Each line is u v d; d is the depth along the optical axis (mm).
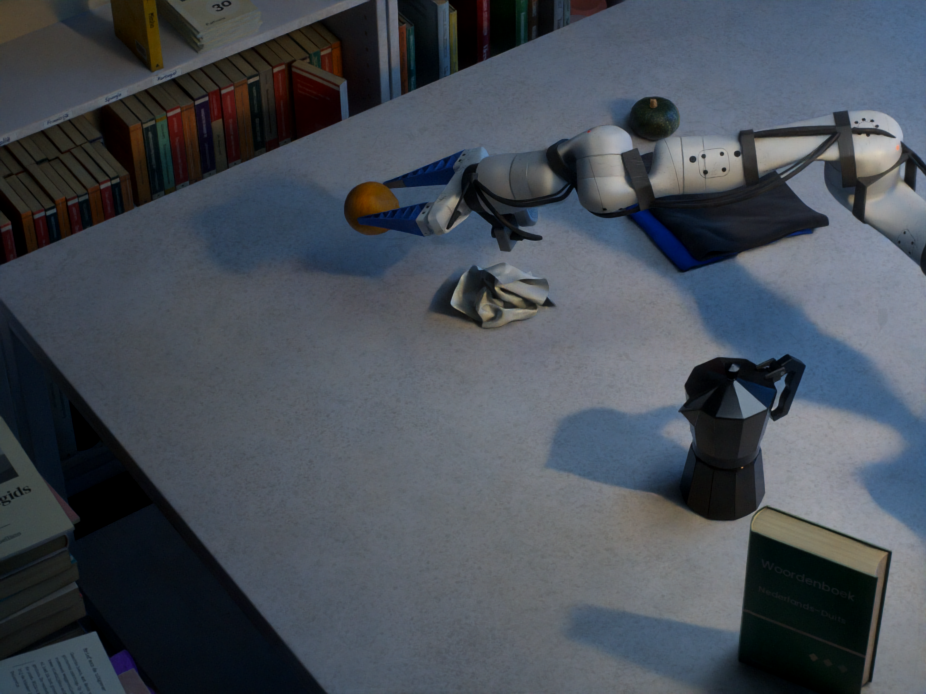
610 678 2761
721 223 3325
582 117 3537
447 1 3892
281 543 2922
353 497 2977
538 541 2919
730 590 2857
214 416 3086
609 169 2895
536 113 3546
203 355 3171
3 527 2670
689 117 3534
